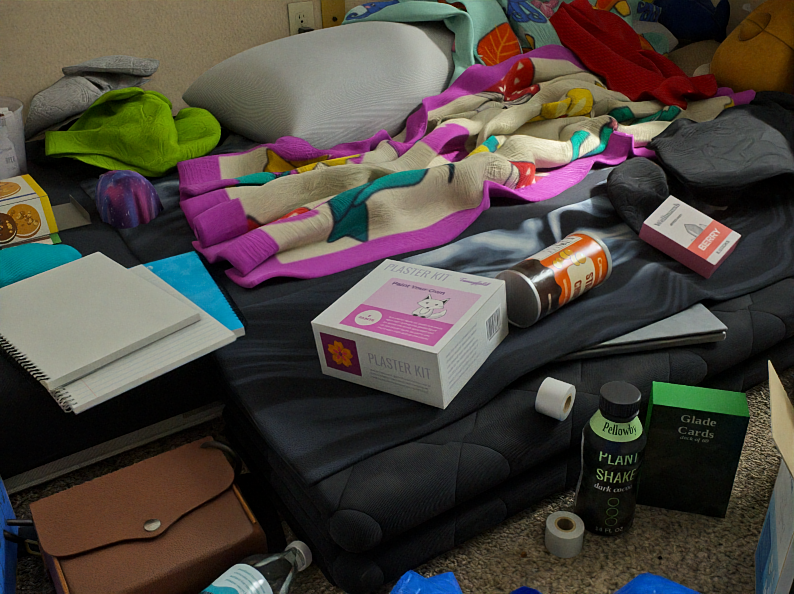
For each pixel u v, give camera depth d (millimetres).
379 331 879
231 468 896
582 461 865
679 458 879
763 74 1762
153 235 1249
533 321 970
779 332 1067
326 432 854
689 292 1049
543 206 1302
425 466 812
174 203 1371
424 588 567
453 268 1144
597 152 1499
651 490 911
